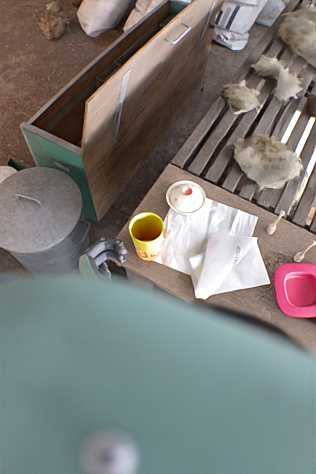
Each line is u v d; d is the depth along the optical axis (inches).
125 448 2.30
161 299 3.16
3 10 111.33
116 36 99.68
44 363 2.60
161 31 47.46
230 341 2.86
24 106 89.17
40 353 2.63
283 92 46.39
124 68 43.61
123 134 62.03
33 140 56.55
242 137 43.93
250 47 104.05
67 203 52.36
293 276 32.37
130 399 2.51
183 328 2.86
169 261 35.75
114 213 75.15
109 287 3.08
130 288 3.18
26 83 93.38
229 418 2.46
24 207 50.88
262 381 2.61
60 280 3.05
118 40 65.90
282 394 2.56
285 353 2.90
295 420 2.46
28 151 82.21
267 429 2.43
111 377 2.57
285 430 2.42
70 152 53.26
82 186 61.31
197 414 2.47
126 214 75.13
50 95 91.21
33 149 59.44
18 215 50.45
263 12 104.61
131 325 2.79
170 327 2.85
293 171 38.57
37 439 2.34
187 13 52.09
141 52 45.35
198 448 2.36
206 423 2.44
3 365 2.57
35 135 54.69
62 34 101.79
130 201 76.63
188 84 79.80
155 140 78.65
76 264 61.99
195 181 40.50
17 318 2.76
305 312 30.19
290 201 39.73
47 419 2.41
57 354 2.63
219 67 98.60
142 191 77.90
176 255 36.12
